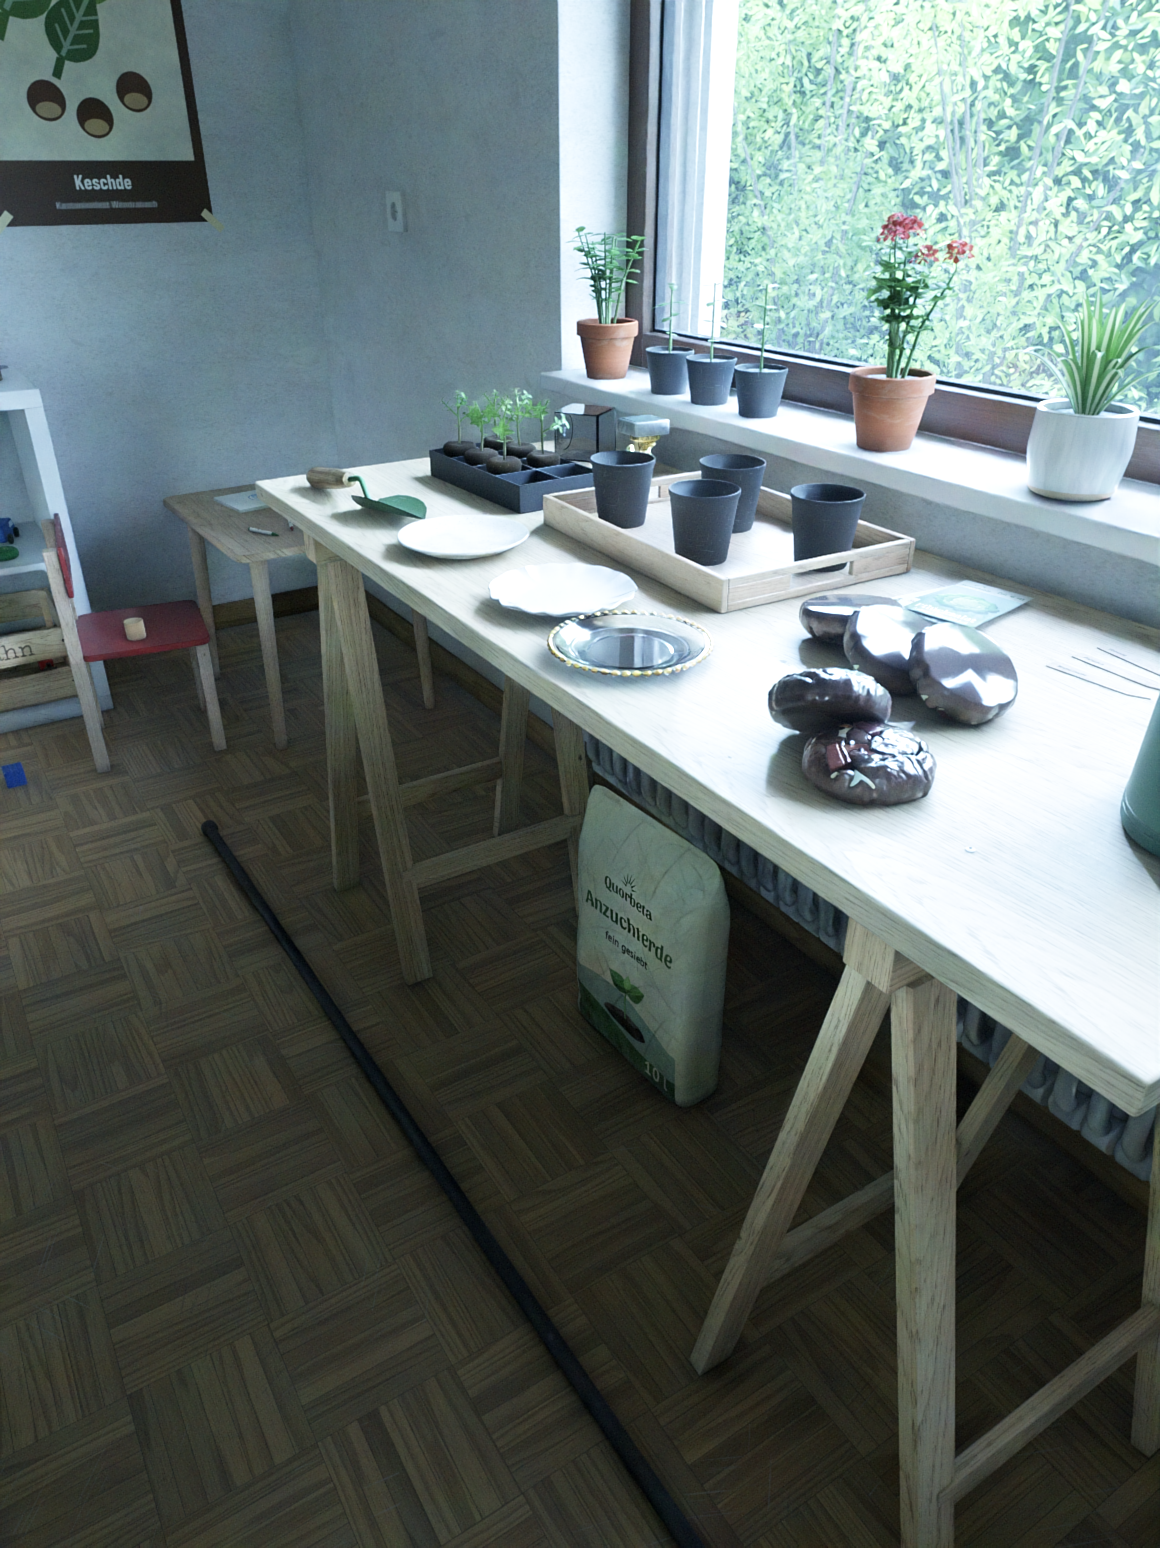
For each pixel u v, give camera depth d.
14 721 2.609
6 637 2.538
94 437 2.812
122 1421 1.166
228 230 2.778
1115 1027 0.599
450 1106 1.558
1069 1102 1.309
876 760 0.804
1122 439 1.171
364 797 1.934
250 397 2.977
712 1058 1.520
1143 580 1.174
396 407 2.730
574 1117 1.538
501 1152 1.484
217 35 2.593
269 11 2.629
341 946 1.881
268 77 2.685
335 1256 1.343
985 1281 1.309
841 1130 1.516
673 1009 1.463
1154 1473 1.115
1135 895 0.708
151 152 2.617
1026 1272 1.319
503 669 1.090
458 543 1.363
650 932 1.464
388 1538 1.065
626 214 1.979
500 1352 1.233
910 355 1.396
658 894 1.424
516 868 2.090
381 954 1.861
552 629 1.125
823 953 1.809
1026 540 1.284
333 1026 1.705
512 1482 1.110
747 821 0.802
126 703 2.749
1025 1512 1.083
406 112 2.286
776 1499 1.095
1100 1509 1.085
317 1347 1.239
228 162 2.715
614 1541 1.062
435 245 2.332
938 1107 0.785
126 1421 1.166
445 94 2.134
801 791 0.829
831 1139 1.502
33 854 2.140
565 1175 1.450
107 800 2.324
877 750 0.812
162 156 2.633
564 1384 1.200
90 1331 1.257
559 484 1.519
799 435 1.524
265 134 2.733
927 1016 0.754
